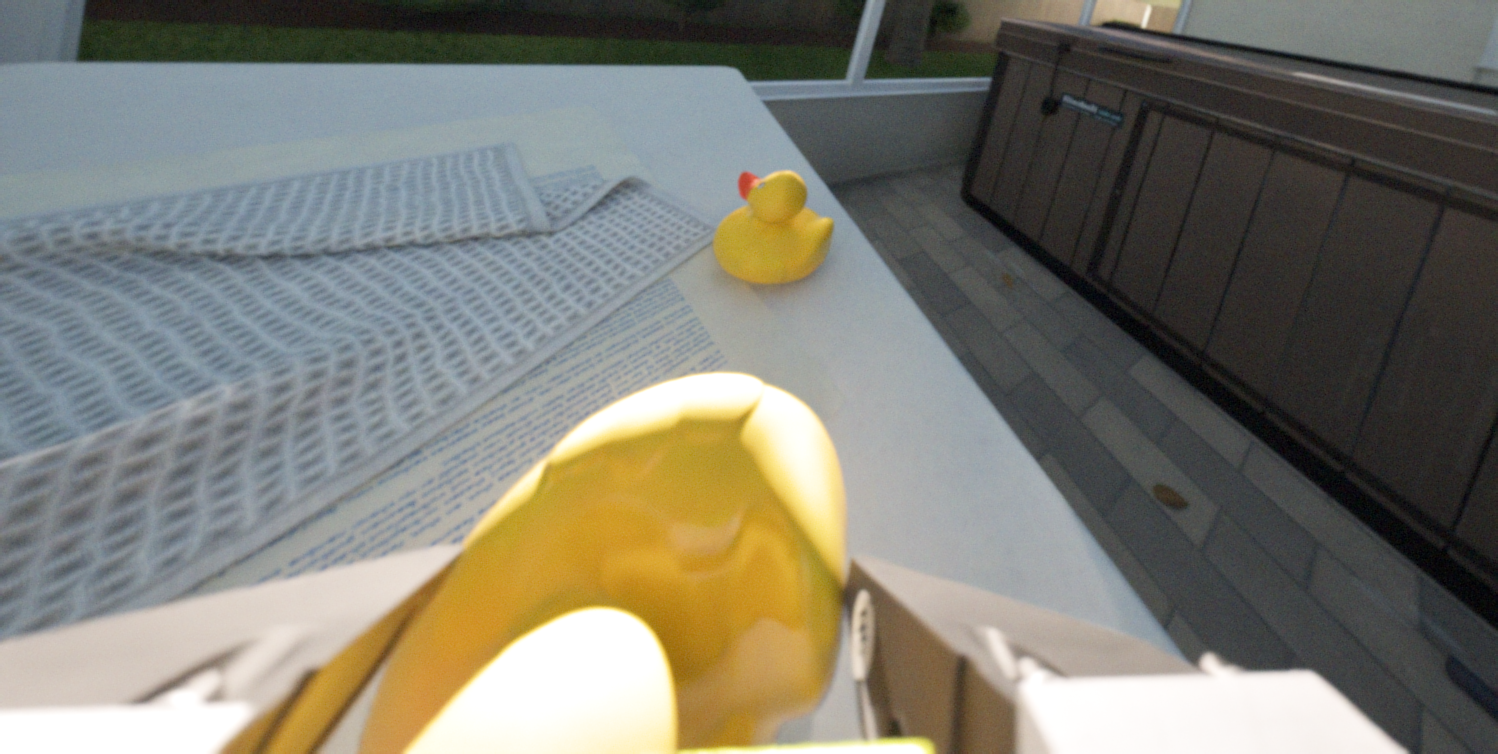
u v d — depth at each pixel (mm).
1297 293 746
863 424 182
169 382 156
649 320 216
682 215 304
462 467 147
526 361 184
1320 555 597
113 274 193
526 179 316
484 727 50
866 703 59
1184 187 918
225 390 145
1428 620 545
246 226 219
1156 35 1862
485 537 77
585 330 203
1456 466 587
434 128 372
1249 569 568
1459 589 571
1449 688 488
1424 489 604
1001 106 1386
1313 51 2557
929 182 1562
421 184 291
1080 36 1166
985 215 1360
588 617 62
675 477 82
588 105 478
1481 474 571
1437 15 2193
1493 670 508
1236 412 785
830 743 105
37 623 103
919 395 199
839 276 270
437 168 312
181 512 125
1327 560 592
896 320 242
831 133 1405
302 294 198
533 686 53
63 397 147
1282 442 730
